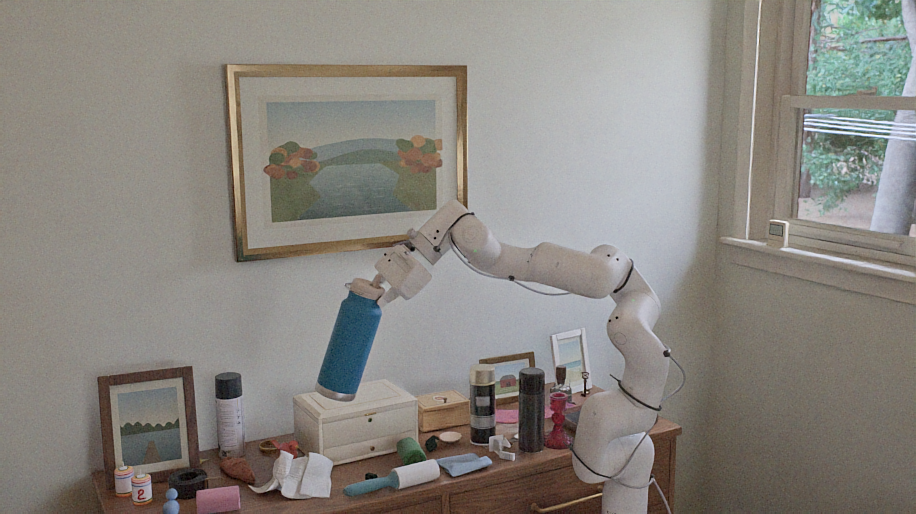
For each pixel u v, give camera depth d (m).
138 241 2.093
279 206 2.221
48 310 2.024
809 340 2.680
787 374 2.766
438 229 1.861
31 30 1.919
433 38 2.368
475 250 1.814
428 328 2.504
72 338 2.058
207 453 2.227
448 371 2.558
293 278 2.289
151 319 2.136
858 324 2.525
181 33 2.064
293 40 2.191
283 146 2.201
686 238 2.912
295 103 2.198
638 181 2.778
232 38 2.120
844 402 2.592
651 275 2.866
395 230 2.384
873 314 2.480
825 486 2.682
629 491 1.864
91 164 2.018
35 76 1.936
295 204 2.239
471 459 2.161
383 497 1.984
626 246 2.797
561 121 2.605
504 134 2.520
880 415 2.492
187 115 2.100
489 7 2.432
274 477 2.010
